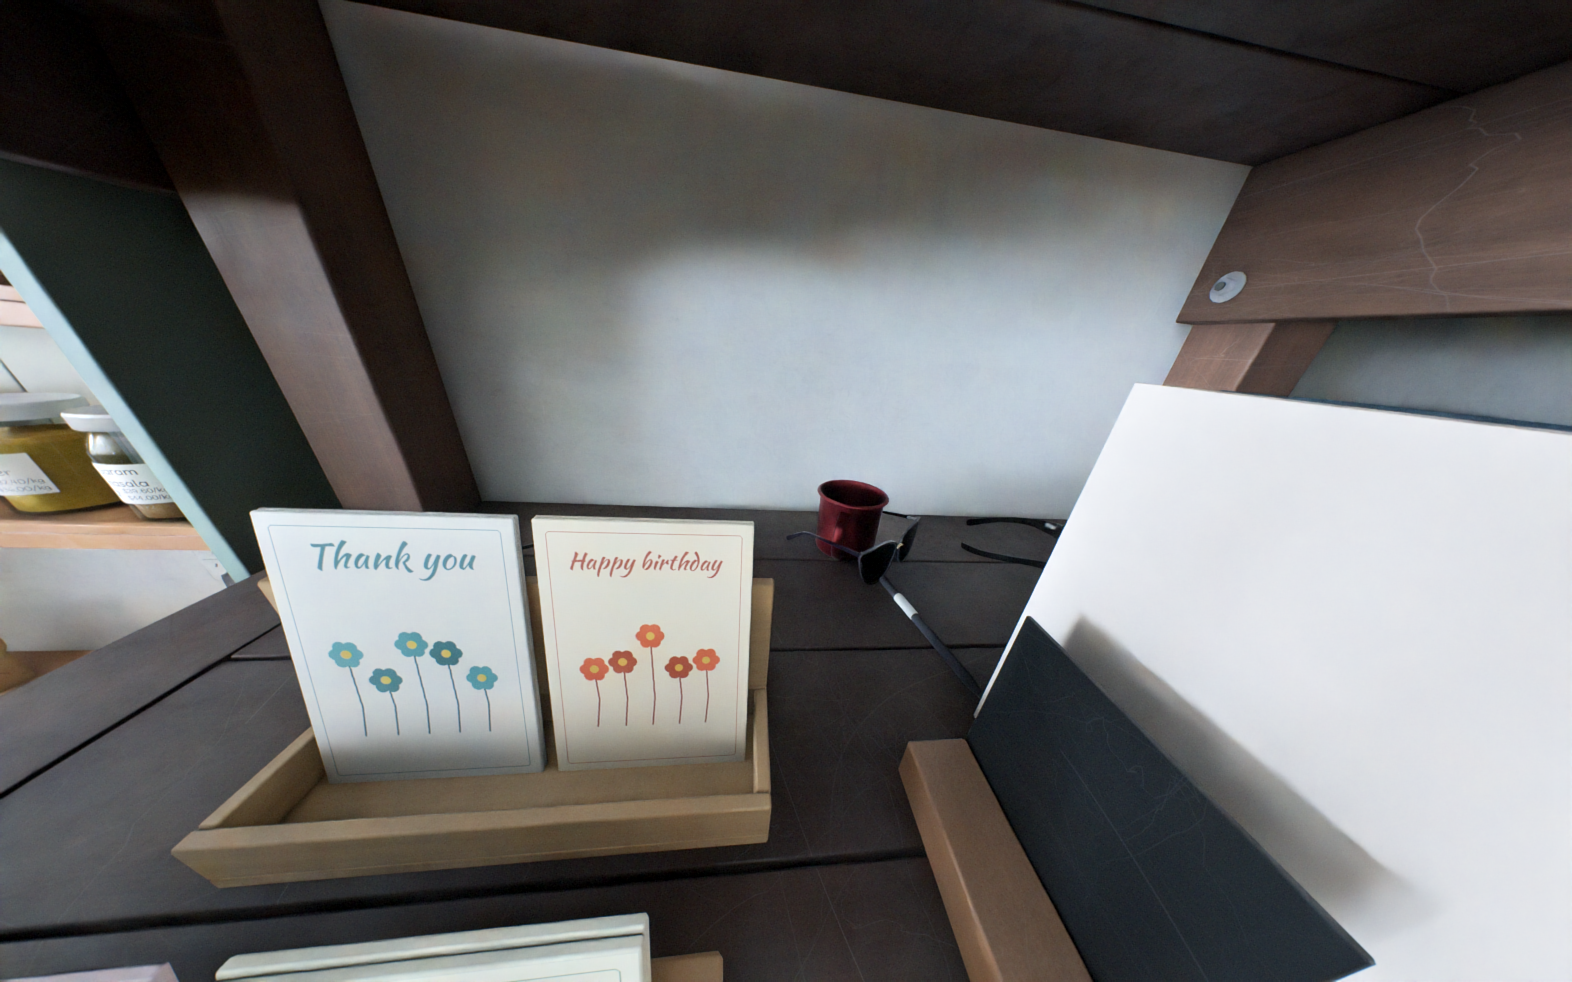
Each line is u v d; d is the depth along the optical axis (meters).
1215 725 0.130
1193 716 0.137
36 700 0.222
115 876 0.159
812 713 0.257
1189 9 0.244
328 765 0.186
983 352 0.504
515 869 0.172
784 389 0.500
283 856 0.152
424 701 0.183
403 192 0.374
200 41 0.251
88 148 0.247
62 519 0.367
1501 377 0.605
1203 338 0.481
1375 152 0.332
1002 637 0.343
